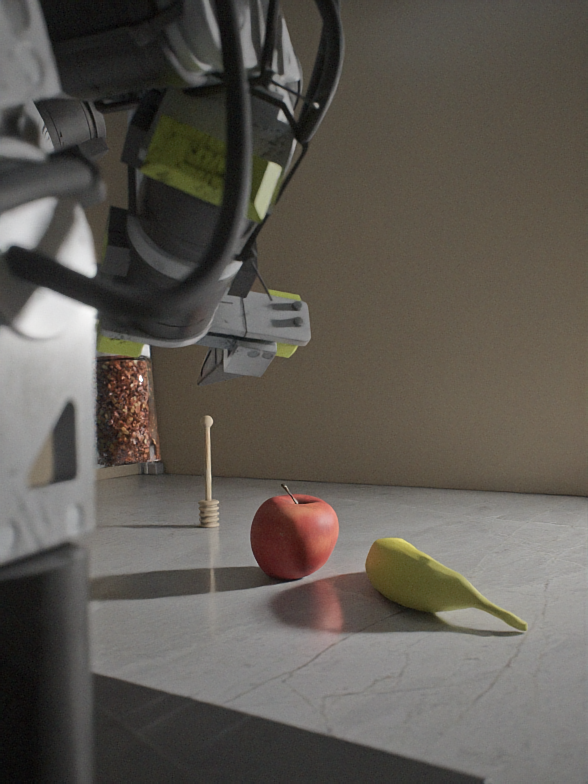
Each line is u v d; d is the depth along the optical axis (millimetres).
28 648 145
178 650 396
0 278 147
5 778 143
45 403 162
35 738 146
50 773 148
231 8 233
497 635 406
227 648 397
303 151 317
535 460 904
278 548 516
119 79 267
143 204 324
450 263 957
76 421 172
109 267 353
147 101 306
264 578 539
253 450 1134
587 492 872
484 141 930
